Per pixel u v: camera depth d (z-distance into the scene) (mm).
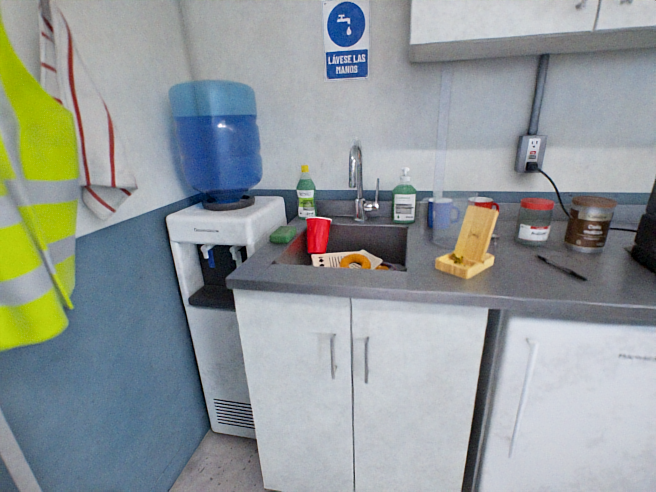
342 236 1244
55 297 666
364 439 964
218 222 1076
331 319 841
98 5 884
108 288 951
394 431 930
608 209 862
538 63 1043
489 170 1180
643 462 806
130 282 1026
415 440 926
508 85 1079
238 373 1295
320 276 826
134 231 1033
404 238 1184
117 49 946
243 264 912
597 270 808
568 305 684
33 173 669
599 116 1059
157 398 1163
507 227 1133
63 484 847
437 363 823
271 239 1054
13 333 640
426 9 797
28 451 763
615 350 722
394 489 1012
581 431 811
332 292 787
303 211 1274
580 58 1018
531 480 895
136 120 1023
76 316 861
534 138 1073
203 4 1178
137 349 1065
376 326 821
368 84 1162
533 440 848
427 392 860
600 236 889
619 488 847
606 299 683
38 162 667
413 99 1150
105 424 961
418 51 908
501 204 1197
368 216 1315
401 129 1191
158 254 1137
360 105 1191
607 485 851
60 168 692
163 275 1165
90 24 865
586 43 879
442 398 857
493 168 1175
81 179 794
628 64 999
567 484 876
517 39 802
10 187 620
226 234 1085
